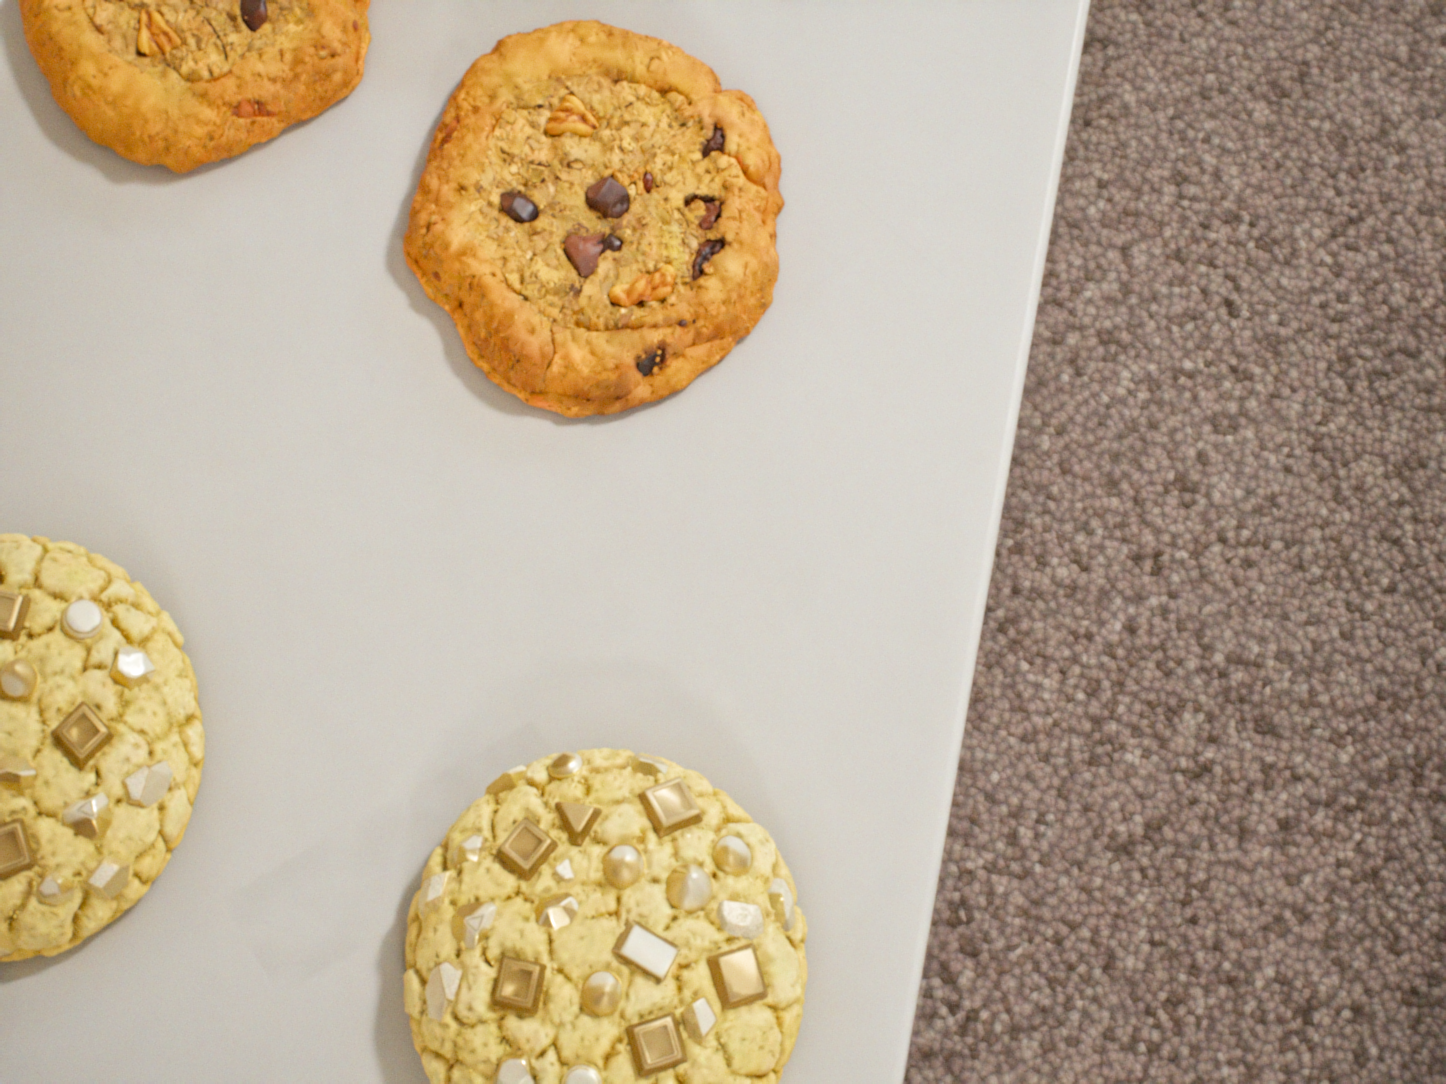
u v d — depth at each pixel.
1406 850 1.861
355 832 1.029
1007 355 1.071
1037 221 1.082
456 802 1.032
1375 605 1.896
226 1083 1.010
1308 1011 1.838
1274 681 1.884
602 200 1.068
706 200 1.071
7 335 1.069
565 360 1.054
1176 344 1.934
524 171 1.072
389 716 1.039
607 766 1.018
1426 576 1.901
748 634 1.047
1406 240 1.952
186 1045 1.012
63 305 1.071
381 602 1.048
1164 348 1.933
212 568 1.050
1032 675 1.884
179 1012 1.015
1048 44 1.098
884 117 1.091
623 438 1.062
